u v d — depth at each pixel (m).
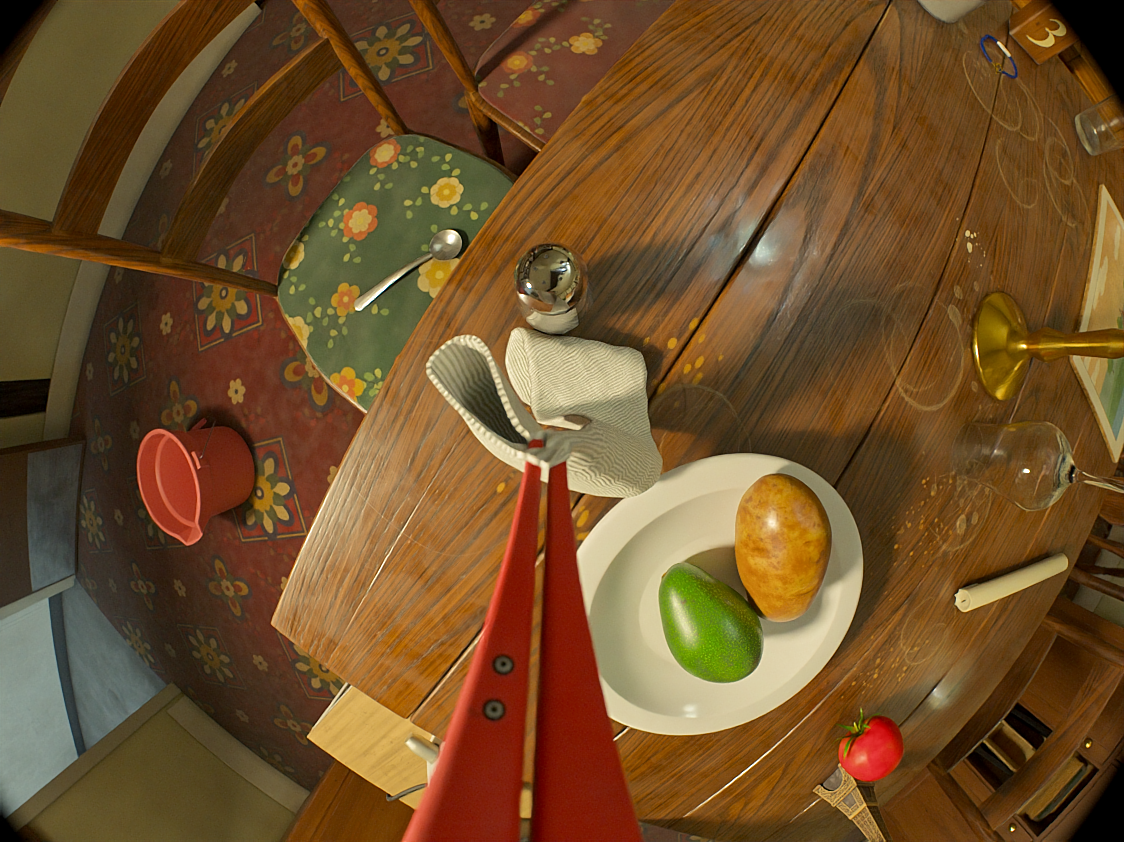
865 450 0.244
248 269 0.994
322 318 0.542
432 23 0.340
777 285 0.235
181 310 1.024
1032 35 0.137
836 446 0.246
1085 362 0.206
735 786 0.291
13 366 0.761
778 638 0.252
